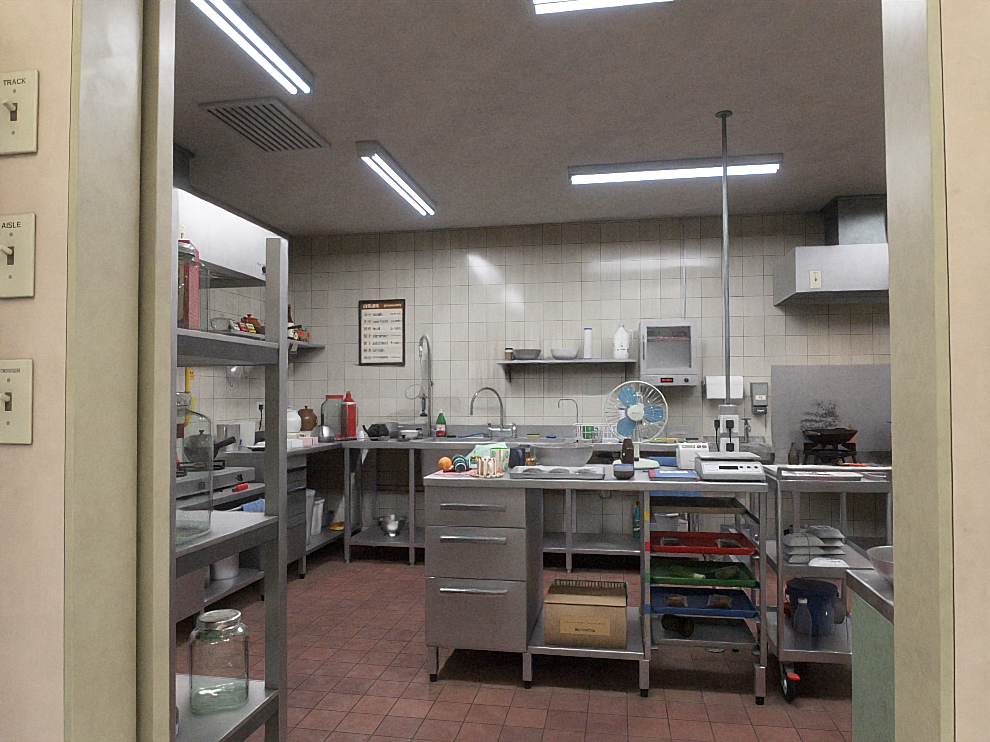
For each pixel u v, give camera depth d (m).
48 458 0.894
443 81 2.902
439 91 2.998
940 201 0.706
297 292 5.685
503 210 4.932
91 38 0.919
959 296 0.702
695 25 2.463
